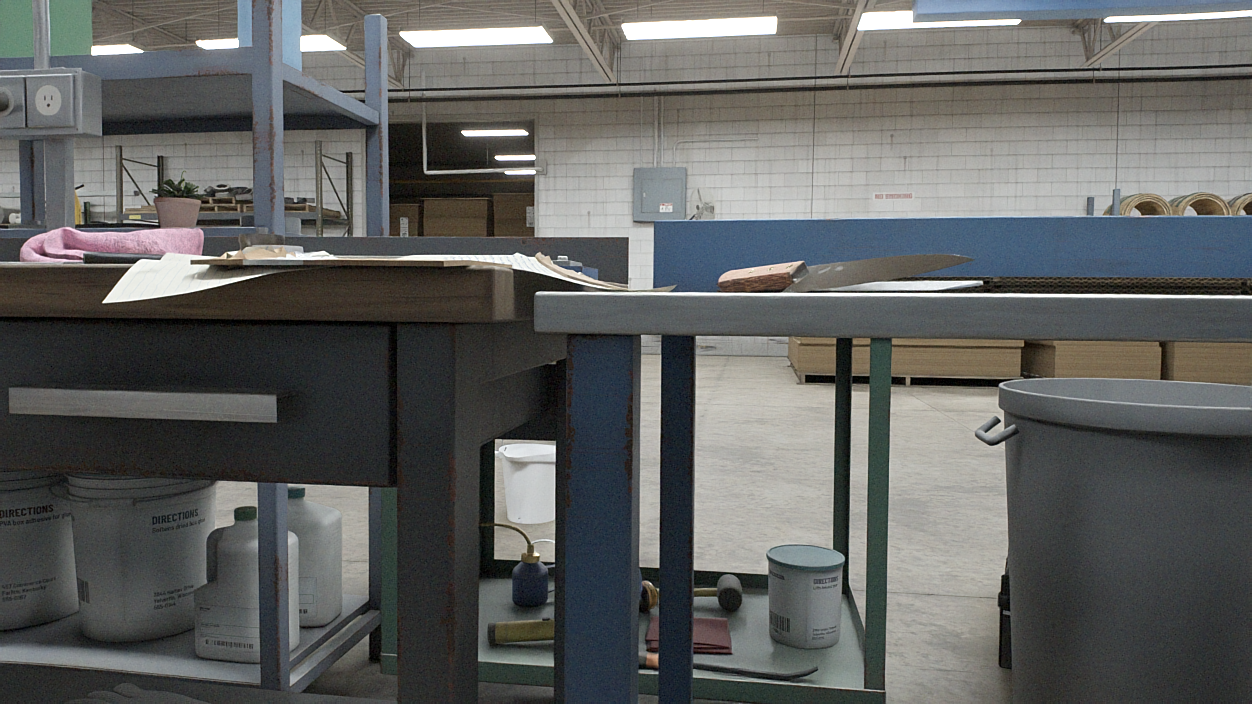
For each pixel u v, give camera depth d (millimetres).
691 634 1313
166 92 1831
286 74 1608
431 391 708
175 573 1831
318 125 2064
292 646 1761
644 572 2167
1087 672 1546
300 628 1891
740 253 1329
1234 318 546
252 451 751
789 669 1664
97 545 1774
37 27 1436
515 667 1592
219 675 1648
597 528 636
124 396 730
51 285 717
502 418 1050
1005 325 568
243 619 1696
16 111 1419
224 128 2101
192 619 1873
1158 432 1433
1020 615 1697
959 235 1280
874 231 1298
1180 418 1416
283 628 1617
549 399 1337
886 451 1476
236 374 750
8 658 1711
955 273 1283
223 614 1704
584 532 638
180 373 758
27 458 786
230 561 1695
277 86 1569
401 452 715
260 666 1610
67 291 715
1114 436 1480
